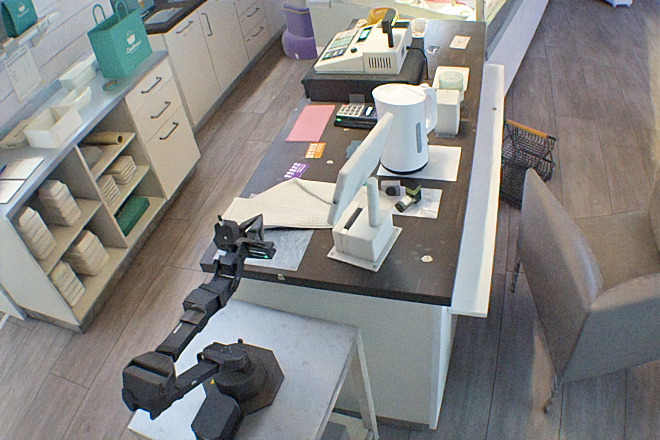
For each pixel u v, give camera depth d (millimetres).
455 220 1435
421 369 1544
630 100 3343
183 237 2964
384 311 1383
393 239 1411
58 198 2301
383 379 1657
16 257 2133
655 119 3135
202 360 1118
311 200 1587
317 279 1356
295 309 1508
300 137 1855
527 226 1901
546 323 1747
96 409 2172
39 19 2198
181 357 1350
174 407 1236
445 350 1672
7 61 2324
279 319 1400
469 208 1744
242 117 3870
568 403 1856
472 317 2261
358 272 1352
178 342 971
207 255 1486
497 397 1951
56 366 2383
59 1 2603
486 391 1981
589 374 1597
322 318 1499
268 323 1395
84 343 2477
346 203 1238
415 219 1463
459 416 1923
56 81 2708
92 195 2525
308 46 4365
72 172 2441
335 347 1306
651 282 1384
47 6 2515
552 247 1624
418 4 3047
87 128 2307
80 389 2264
